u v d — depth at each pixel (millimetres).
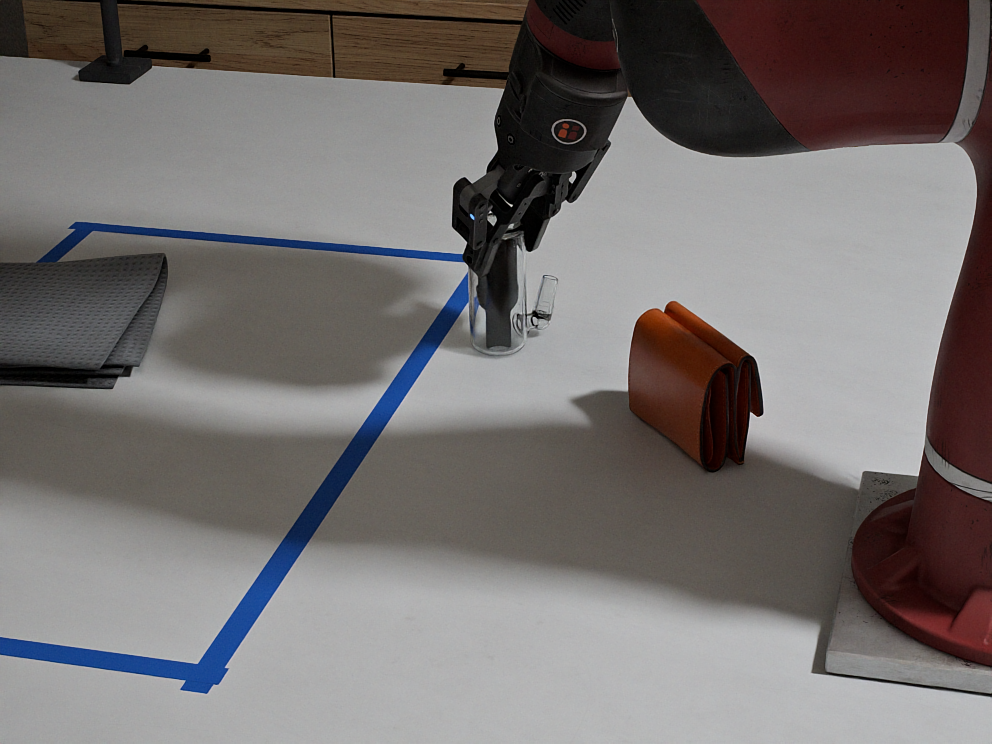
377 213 1773
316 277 1645
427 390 1453
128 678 1130
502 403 1432
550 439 1381
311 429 1401
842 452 1357
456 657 1143
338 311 1583
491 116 2008
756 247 1686
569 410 1420
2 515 1300
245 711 1100
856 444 1367
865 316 1556
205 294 1618
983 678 1096
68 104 2067
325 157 1907
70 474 1348
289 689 1118
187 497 1317
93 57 2702
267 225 1751
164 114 2032
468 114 2015
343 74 2623
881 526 1216
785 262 1656
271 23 2617
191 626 1177
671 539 1257
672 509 1291
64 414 1429
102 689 1121
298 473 1344
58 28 2696
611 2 1091
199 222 1761
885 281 1617
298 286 1629
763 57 1047
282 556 1247
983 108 1073
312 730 1083
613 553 1243
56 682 1128
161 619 1185
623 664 1134
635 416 1410
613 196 1800
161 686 1123
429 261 1671
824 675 1121
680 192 1806
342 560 1241
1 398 1454
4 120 2024
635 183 1829
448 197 1805
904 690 1106
